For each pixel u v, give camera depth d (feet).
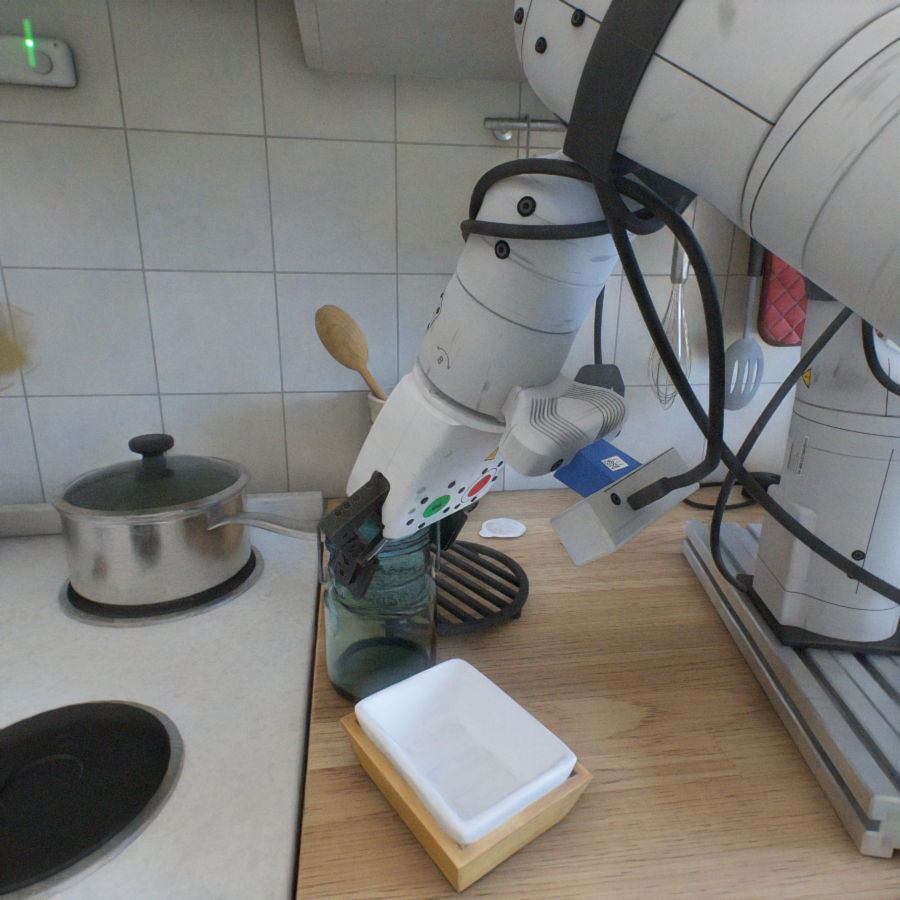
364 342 2.408
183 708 1.555
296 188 2.460
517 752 1.255
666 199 0.863
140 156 2.355
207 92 2.330
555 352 1.015
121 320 2.500
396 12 1.805
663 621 1.901
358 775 1.326
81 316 2.475
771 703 1.562
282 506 2.608
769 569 1.696
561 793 1.141
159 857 1.179
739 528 2.246
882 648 1.537
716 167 0.657
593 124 0.738
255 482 2.761
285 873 1.150
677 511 2.738
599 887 1.103
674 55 0.648
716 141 0.642
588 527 0.897
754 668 1.660
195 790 1.321
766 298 2.634
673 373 0.918
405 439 1.111
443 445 1.090
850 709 1.359
